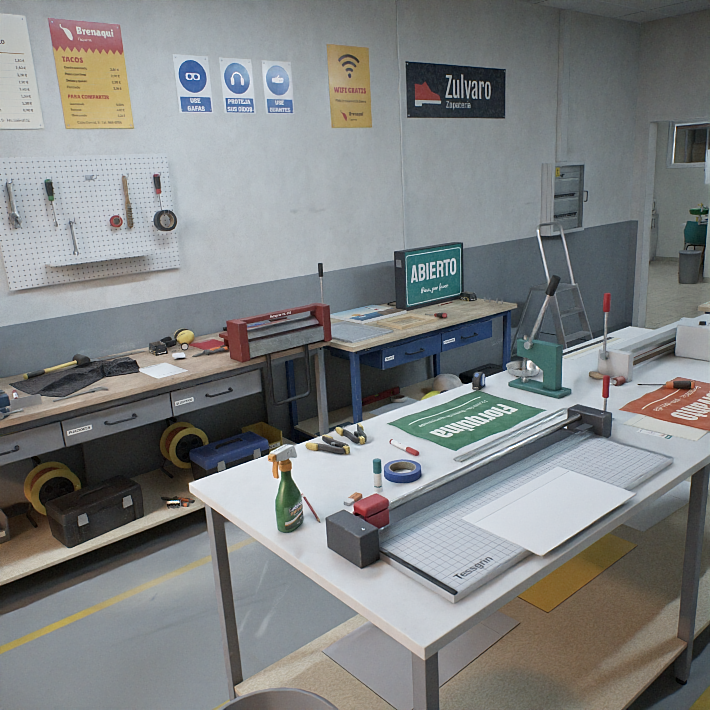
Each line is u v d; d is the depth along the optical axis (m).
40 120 3.201
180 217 3.743
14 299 3.269
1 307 3.238
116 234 3.510
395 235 4.810
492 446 2.144
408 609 1.377
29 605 2.961
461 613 1.356
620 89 6.332
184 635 2.706
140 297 3.675
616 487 1.791
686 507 3.114
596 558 2.751
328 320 3.601
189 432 3.738
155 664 2.552
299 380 4.480
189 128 3.687
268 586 2.998
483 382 2.712
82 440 2.905
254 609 2.844
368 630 2.398
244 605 2.875
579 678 2.124
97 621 2.825
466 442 2.191
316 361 3.696
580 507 1.699
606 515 1.696
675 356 2.998
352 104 4.359
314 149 4.237
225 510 1.845
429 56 4.722
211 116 3.757
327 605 2.843
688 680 2.326
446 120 4.937
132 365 3.297
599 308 6.773
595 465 1.931
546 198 5.788
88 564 3.256
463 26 4.882
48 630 2.784
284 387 4.410
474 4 4.915
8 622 2.852
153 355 3.543
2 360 3.282
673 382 2.576
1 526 3.269
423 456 2.106
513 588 1.430
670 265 11.066
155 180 3.563
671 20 6.149
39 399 2.833
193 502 3.428
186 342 3.708
